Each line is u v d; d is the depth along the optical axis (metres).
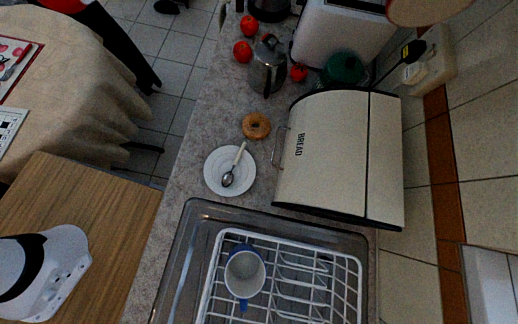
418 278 0.366
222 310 0.422
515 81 0.287
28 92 0.700
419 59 0.445
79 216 0.529
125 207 0.545
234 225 0.477
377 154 0.383
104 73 0.783
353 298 0.443
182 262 0.438
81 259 0.490
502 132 0.289
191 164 0.511
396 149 0.390
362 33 0.490
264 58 0.487
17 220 0.514
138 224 0.534
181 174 0.501
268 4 0.631
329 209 0.359
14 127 0.651
